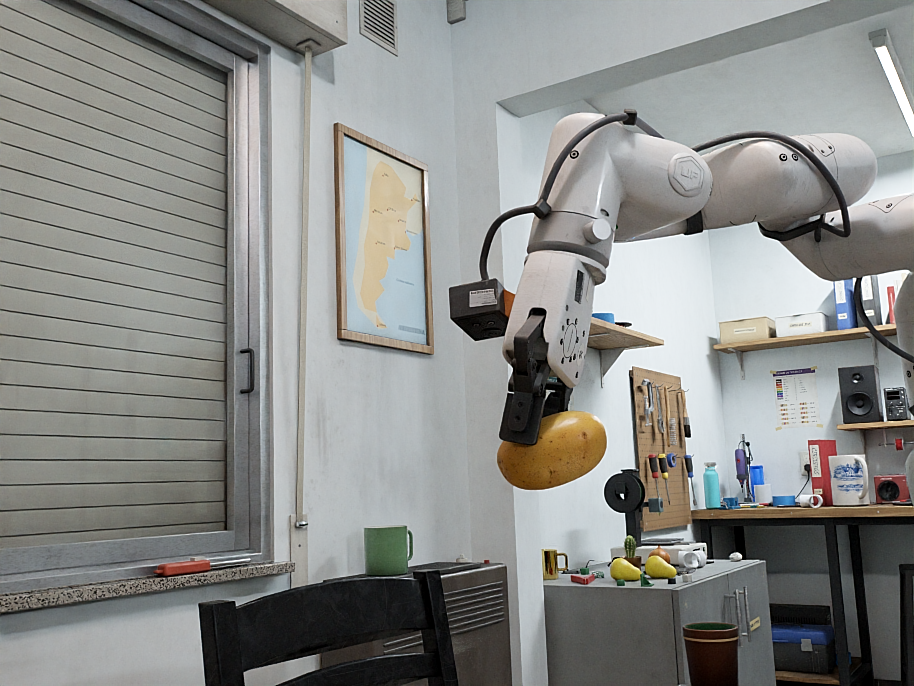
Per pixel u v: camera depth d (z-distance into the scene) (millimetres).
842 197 939
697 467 4377
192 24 1982
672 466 3926
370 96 2471
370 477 2283
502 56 2757
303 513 2067
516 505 2581
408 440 2436
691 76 3540
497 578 2413
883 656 4284
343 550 2166
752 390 4752
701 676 1226
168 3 1917
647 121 3968
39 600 1479
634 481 3163
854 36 3265
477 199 2751
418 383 2505
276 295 2074
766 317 4544
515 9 2749
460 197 2787
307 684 1168
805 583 4508
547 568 2821
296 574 2019
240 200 2076
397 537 2115
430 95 2730
